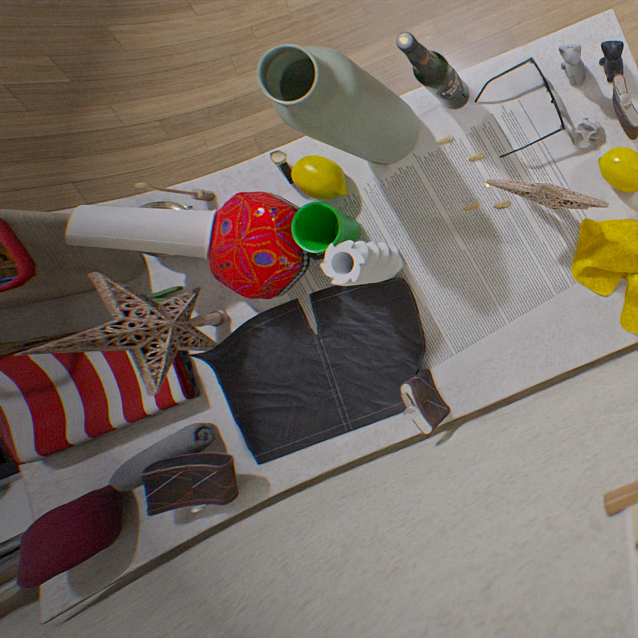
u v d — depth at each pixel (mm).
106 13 1710
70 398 876
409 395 801
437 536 470
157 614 680
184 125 1698
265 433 893
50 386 876
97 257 856
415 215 907
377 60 1701
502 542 407
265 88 615
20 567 846
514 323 898
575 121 910
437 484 624
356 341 897
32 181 1693
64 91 1702
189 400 890
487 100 913
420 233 905
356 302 900
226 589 618
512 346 897
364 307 899
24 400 875
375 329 898
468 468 638
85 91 1702
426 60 730
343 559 516
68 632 840
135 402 871
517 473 550
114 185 1692
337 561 518
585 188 906
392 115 775
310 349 898
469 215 906
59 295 885
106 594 925
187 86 1702
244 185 912
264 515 860
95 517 856
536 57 915
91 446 898
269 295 839
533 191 756
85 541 852
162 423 898
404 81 1697
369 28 1705
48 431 871
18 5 1710
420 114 913
